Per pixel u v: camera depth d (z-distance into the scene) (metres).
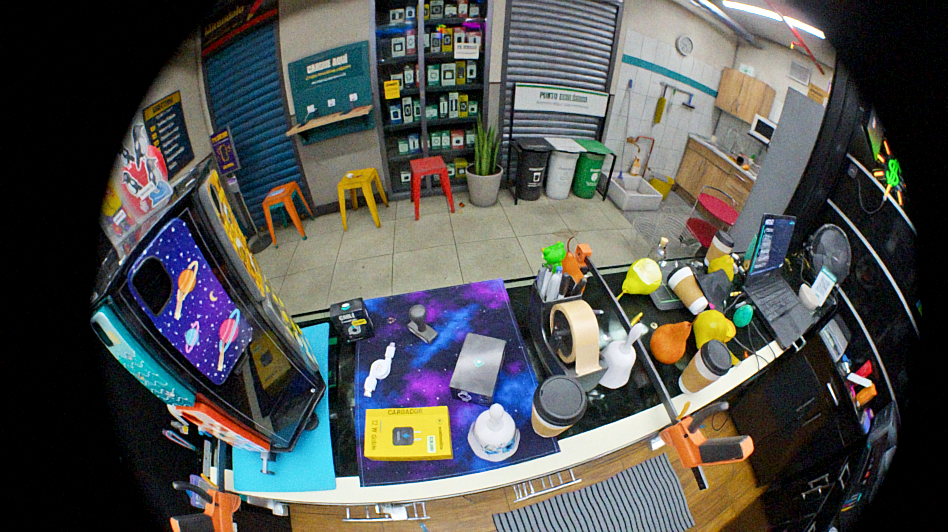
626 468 1.212
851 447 0.482
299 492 0.288
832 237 0.585
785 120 0.827
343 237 2.261
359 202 2.548
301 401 0.326
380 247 2.181
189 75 0.650
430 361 0.461
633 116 2.494
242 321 0.206
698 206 3.031
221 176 1.660
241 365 0.211
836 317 0.717
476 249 2.208
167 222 0.101
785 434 0.883
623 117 2.492
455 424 0.396
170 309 0.116
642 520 1.018
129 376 0.235
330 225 2.383
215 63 0.824
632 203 2.734
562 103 2.276
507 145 2.554
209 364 0.165
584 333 0.372
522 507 1.087
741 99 1.914
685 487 1.111
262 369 0.250
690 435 0.337
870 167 0.329
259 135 1.631
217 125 1.296
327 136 1.911
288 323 0.321
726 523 0.920
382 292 1.872
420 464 0.351
